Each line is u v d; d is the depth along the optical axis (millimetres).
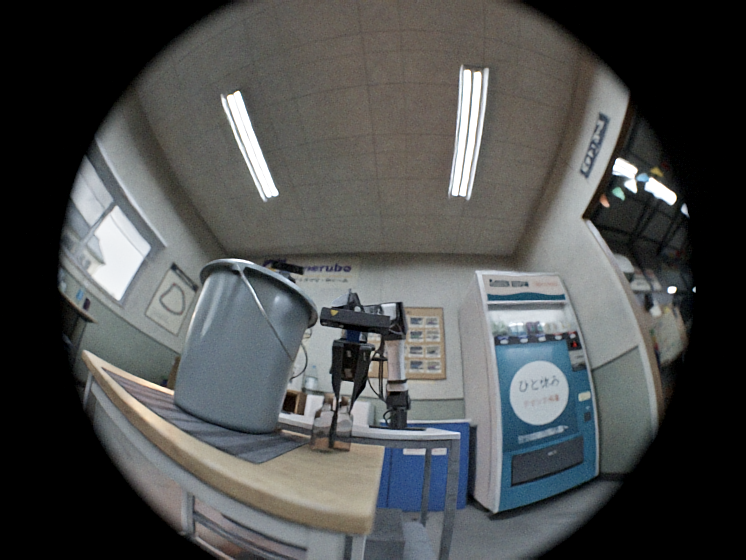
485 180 1835
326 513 85
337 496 109
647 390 485
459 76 1091
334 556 72
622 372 744
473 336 1665
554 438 846
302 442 309
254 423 261
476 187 1918
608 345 934
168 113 1130
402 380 692
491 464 914
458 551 425
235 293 315
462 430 1260
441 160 1745
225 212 2369
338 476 160
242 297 317
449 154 1683
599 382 946
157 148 1397
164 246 1814
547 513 503
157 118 1121
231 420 234
